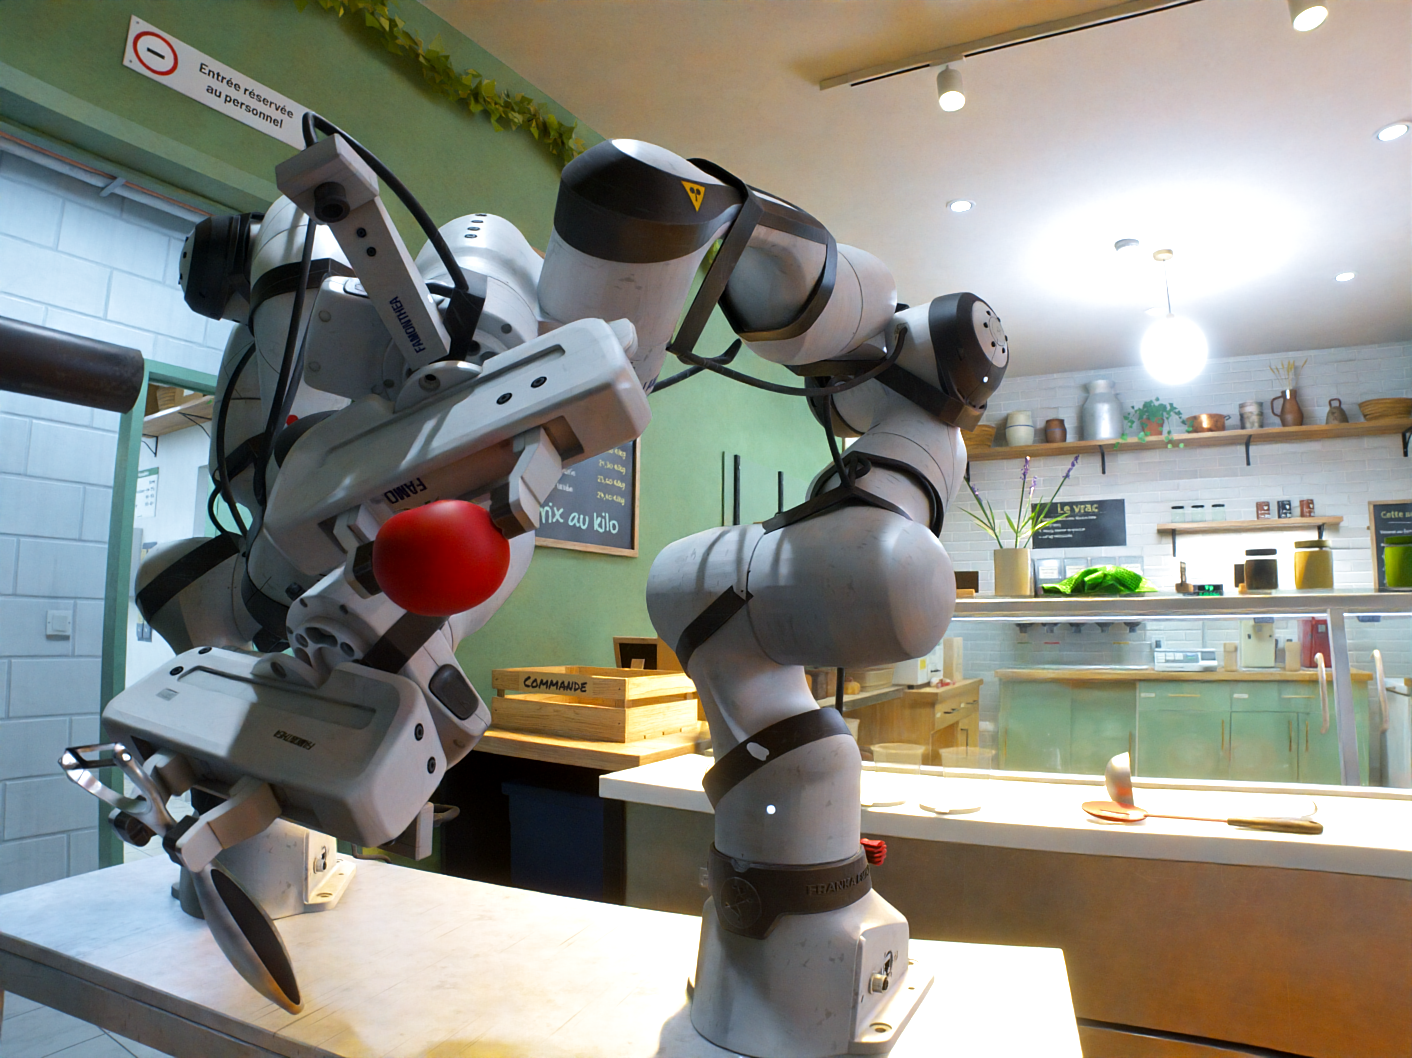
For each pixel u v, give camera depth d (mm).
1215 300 3779
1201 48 2012
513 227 556
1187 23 1923
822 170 2859
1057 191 2889
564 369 380
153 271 2766
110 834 2565
